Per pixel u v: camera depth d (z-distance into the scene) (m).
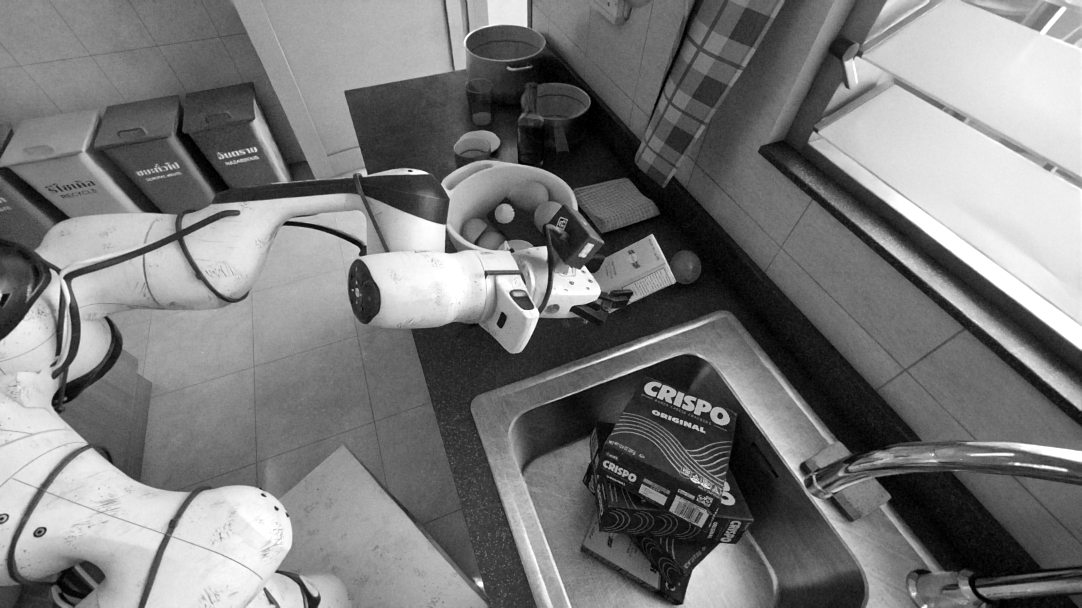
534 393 0.715
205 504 0.412
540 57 1.191
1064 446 0.463
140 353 1.753
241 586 0.398
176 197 2.027
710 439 0.649
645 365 0.749
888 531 0.597
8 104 1.861
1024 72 0.467
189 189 2.021
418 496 1.438
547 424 0.771
